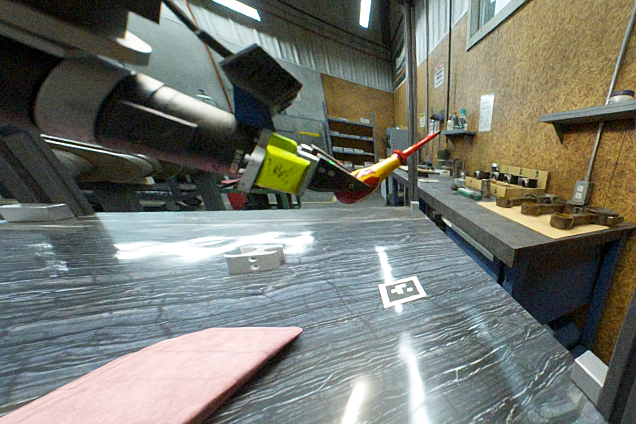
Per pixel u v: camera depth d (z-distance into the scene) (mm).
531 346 366
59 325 371
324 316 385
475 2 2020
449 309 429
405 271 544
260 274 486
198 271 487
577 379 311
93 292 430
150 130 164
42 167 662
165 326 363
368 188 263
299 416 256
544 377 318
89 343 343
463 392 286
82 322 374
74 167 1032
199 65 4052
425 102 3399
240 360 285
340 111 5033
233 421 255
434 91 3026
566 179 1279
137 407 251
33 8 143
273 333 322
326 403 266
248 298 418
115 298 416
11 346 346
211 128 182
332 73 4812
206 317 377
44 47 146
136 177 1149
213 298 416
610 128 1051
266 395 274
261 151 179
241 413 260
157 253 545
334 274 504
